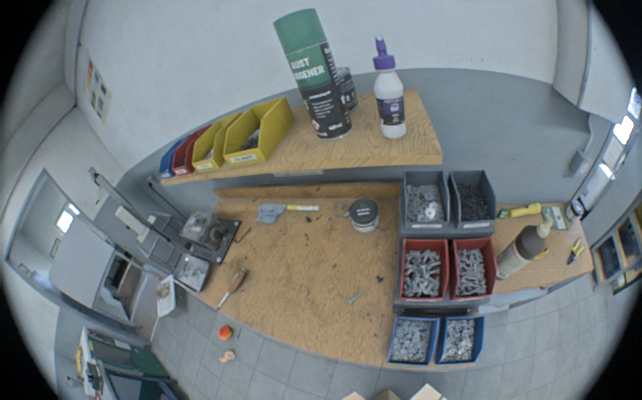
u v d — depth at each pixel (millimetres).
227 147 339
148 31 276
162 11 232
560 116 193
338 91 242
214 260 674
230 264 650
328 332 409
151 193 1513
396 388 689
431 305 326
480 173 356
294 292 514
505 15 126
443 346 256
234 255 675
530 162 348
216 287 595
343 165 265
